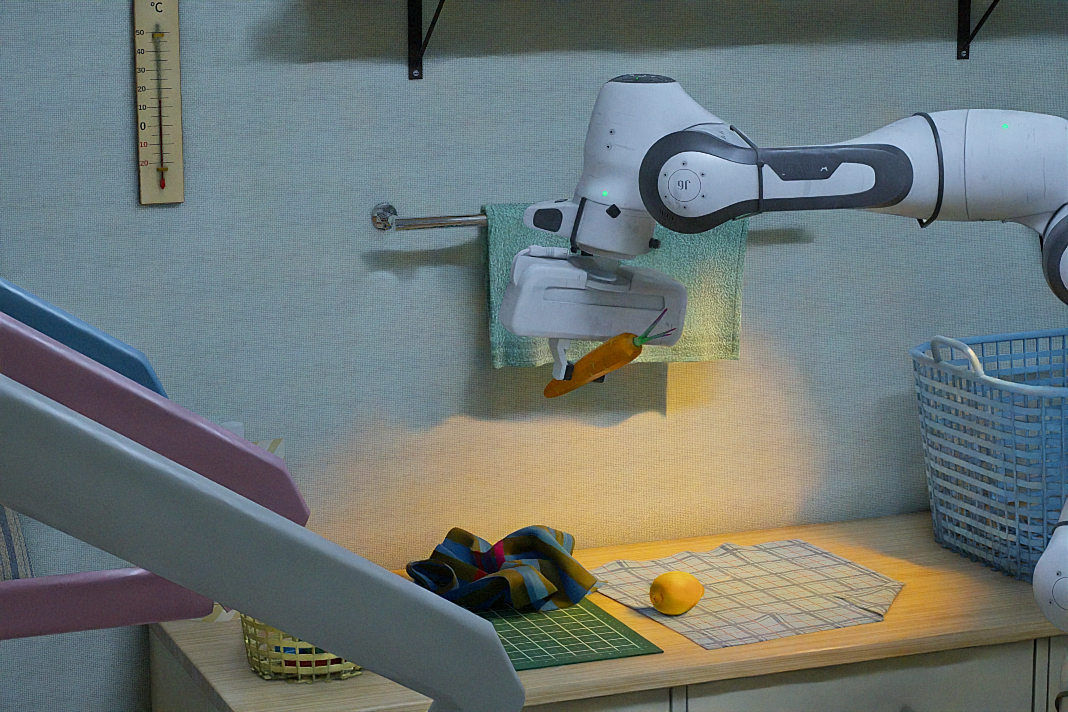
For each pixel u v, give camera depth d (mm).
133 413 342
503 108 3083
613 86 2527
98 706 3026
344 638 267
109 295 2944
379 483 3109
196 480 260
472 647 273
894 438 3370
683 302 2622
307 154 3002
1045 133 2419
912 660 2878
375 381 3084
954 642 2876
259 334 3019
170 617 350
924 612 2945
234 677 2720
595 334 2593
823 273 3287
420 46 3027
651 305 2616
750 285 3251
